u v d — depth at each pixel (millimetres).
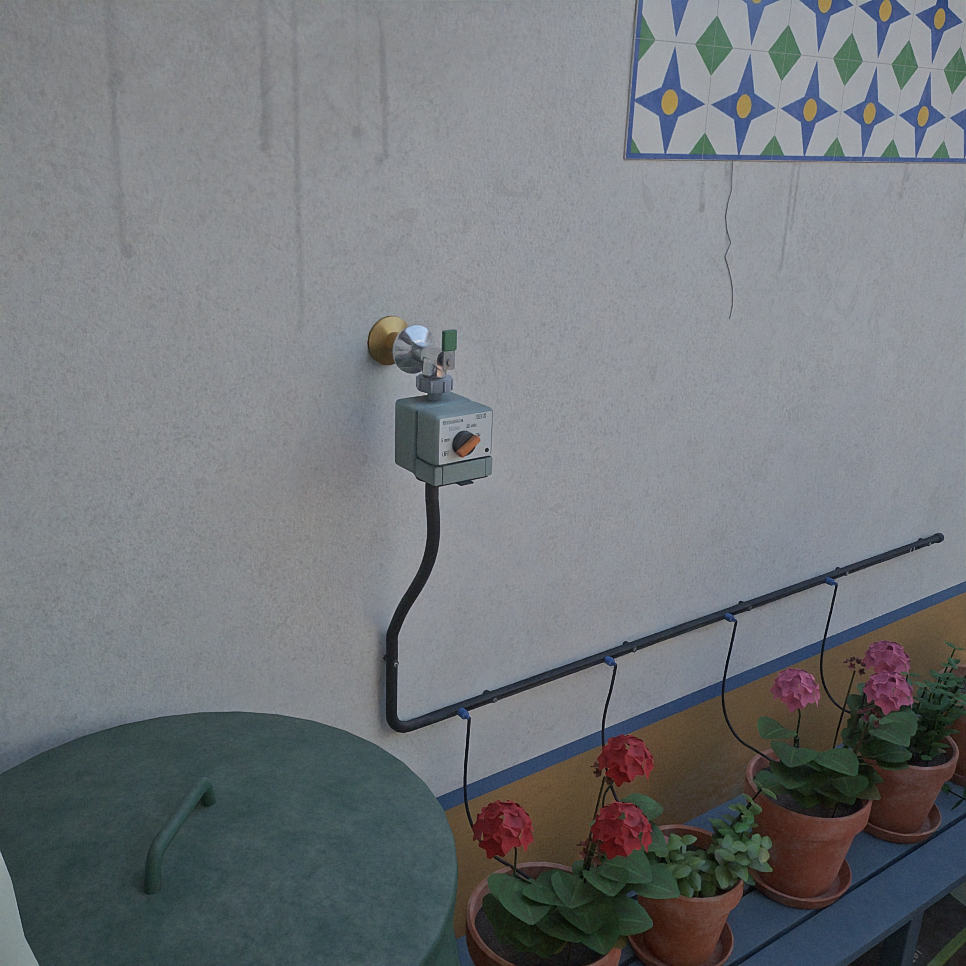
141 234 1027
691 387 1580
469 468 1152
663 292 1484
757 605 1820
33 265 976
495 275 1299
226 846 903
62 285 997
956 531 2224
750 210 1542
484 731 1532
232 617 1219
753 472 1736
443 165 1208
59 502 1057
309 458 1217
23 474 1028
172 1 981
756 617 1868
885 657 1617
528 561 1482
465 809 1558
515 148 1260
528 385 1385
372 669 1369
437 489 1206
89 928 813
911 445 2010
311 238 1136
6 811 955
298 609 1271
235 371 1129
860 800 1691
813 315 1707
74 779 1000
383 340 1217
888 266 1791
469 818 1493
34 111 939
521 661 1535
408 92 1154
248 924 824
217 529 1173
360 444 1254
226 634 1221
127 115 987
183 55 1001
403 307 1233
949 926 2061
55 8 924
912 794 1800
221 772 1009
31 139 944
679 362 1548
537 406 1405
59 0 924
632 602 1648
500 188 1265
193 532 1156
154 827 923
